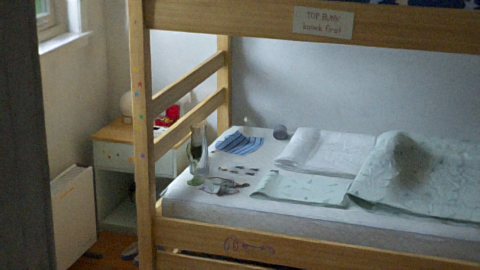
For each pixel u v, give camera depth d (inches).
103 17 159.98
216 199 123.59
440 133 147.28
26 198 12.09
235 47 154.04
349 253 117.16
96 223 149.02
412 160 133.05
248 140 146.06
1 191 11.31
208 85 158.33
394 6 103.81
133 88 118.50
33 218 12.34
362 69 147.86
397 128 149.45
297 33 108.86
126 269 144.61
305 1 107.12
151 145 122.11
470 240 112.29
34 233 12.42
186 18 113.06
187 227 124.18
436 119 146.67
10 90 11.42
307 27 108.10
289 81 152.93
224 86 154.10
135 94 118.69
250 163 137.14
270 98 155.23
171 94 129.49
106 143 150.99
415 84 145.77
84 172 142.60
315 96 152.31
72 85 151.29
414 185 125.80
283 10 108.42
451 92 144.26
